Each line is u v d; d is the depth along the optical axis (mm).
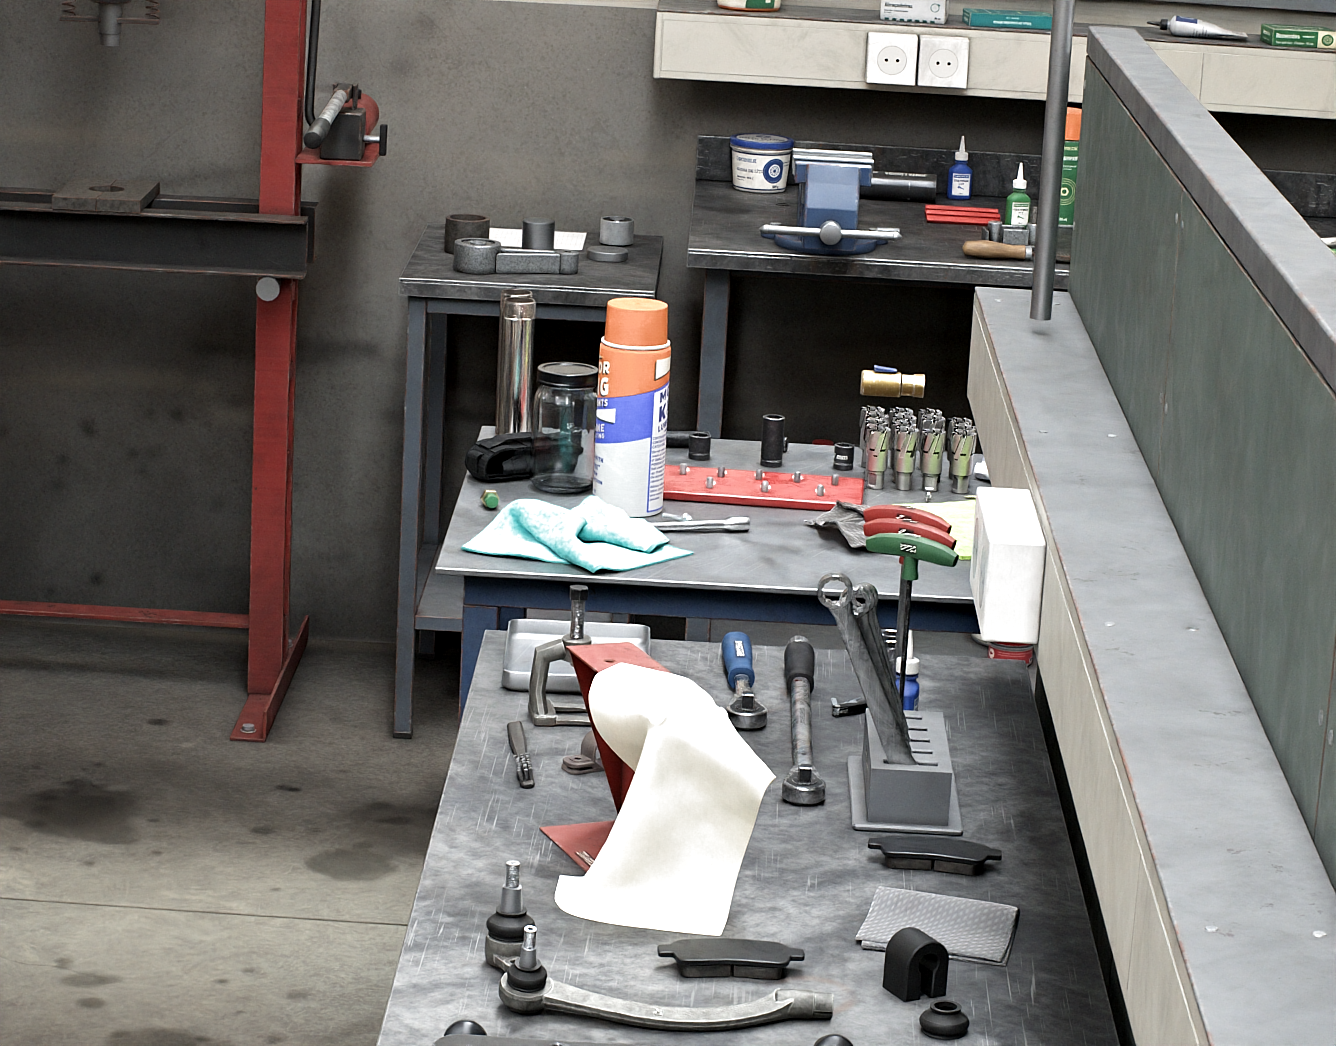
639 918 2953
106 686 6134
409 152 6237
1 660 6246
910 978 2801
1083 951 2930
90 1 6183
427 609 5925
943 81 5949
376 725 6005
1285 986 1813
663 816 2949
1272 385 2288
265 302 5939
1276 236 2405
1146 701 2285
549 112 6210
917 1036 2739
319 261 6293
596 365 6326
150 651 6347
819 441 6202
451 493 6396
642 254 6032
